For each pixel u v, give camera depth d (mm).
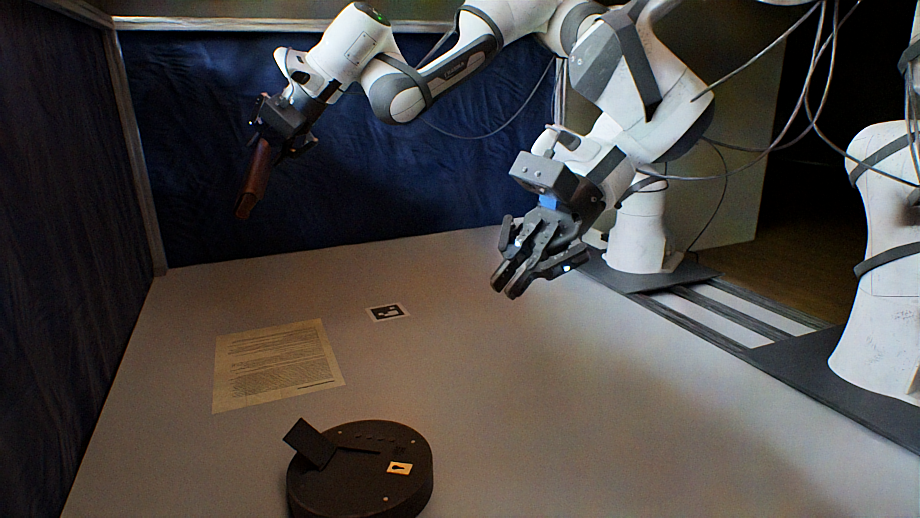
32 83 804
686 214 3791
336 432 733
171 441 781
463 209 1810
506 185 1840
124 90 1326
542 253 649
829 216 4756
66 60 979
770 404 832
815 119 665
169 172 1446
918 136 689
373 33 926
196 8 2296
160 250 1465
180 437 790
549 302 1227
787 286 3243
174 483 699
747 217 4050
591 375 925
